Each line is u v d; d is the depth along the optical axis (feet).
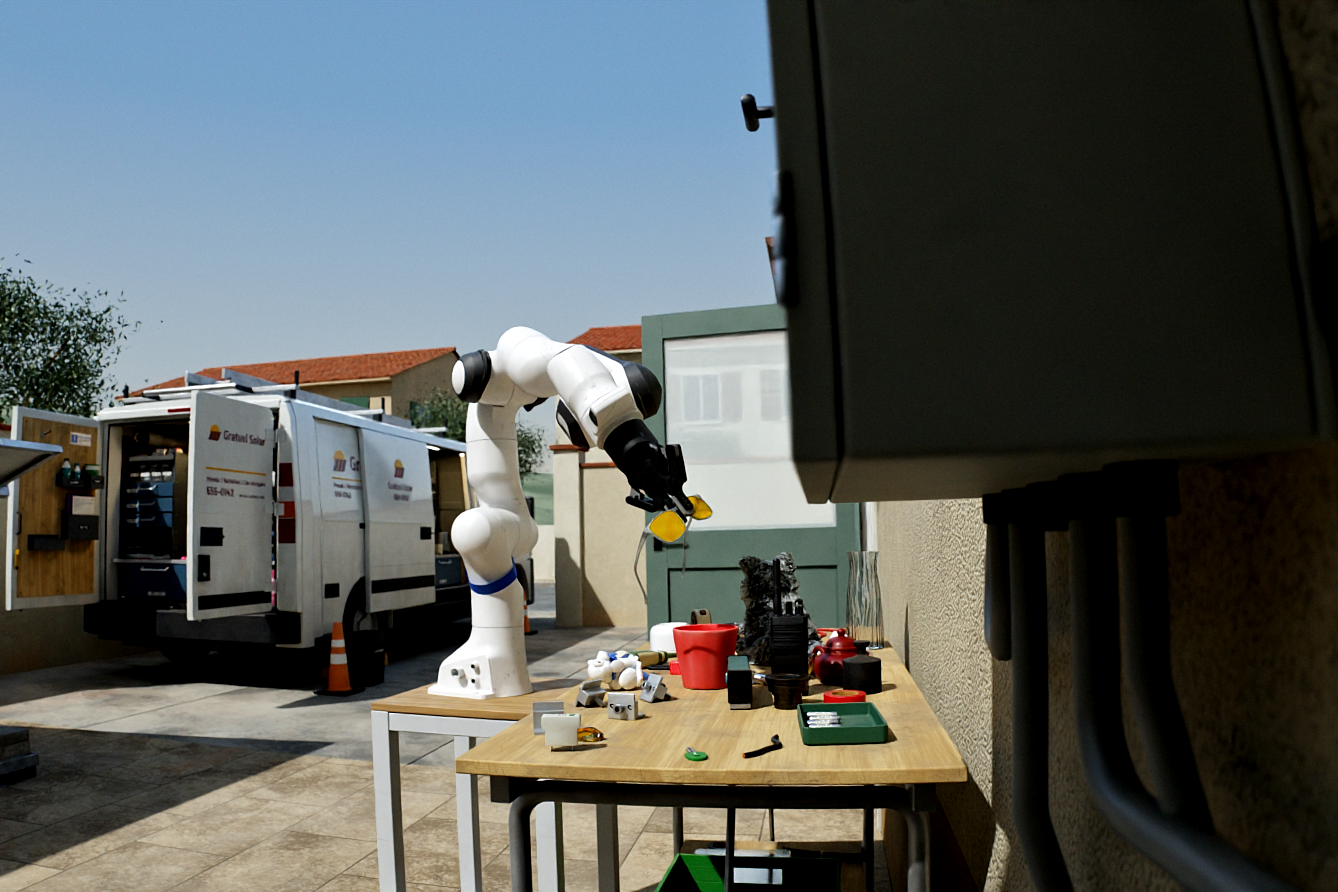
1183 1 0.965
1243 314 0.921
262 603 17.586
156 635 18.298
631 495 4.572
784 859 5.074
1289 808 1.000
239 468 17.061
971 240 0.987
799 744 3.302
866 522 12.853
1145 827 1.092
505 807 10.365
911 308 0.993
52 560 17.492
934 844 4.671
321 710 16.249
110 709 15.309
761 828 9.434
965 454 0.972
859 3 1.040
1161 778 1.088
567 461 33.314
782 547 13.033
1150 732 1.103
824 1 1.048
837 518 12.831
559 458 33.381
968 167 0.996
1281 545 1.041
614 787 3.345
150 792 10.239
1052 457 1.017
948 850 4.126
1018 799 1.804
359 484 21.365
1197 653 1.313
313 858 8.350
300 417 18.803
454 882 7.891
